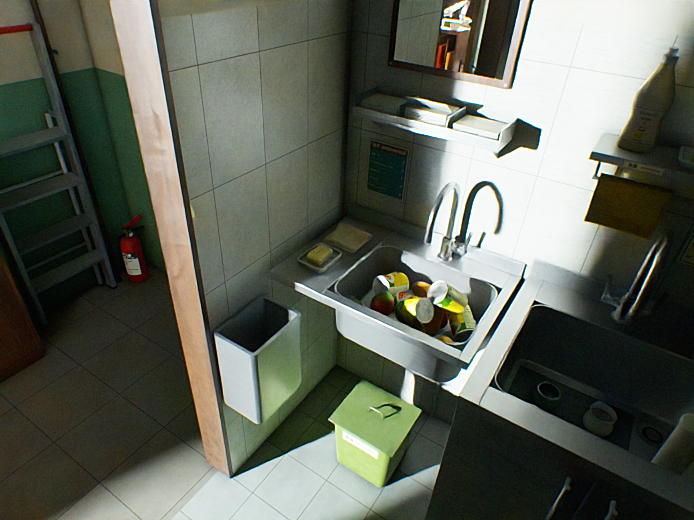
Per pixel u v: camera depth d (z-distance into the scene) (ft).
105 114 8.008
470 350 4.144
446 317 5.067
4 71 6.574
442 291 4.690
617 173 4.118
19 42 6.603
